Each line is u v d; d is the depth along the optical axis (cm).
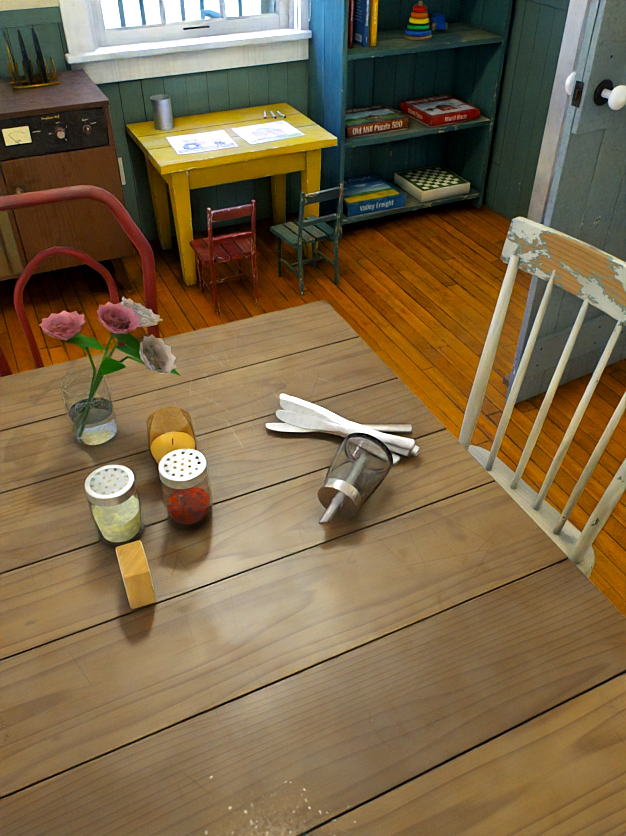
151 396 116.1
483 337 265.6
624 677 78.0
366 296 288.4
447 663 79.3
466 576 88.4
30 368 250.4
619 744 72.4
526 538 93.1
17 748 72.0
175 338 129.1
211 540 92.9
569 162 183.8
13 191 246.7
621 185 199.5
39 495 99.0
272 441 107.7
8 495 99.0
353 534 93.6
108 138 250.4
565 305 217.3
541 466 212.5
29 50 264.1
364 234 331.7
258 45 295.9
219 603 85.4
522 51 306.4
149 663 79.3
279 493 99.4
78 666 79.0
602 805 67.9
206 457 104.9
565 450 129.7
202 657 79.9
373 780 69.6
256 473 102.4
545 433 223.9
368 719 74.4
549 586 87.3
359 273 303.1
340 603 85.4
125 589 86.9
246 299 286.6
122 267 283.8
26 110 234.1
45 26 261.9
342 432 106.5
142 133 282.8
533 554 91.1
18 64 265.2
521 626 83.0
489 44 314.9
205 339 128.9
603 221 204.2
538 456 215.8
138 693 76.6
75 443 107.4
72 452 105.8
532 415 230.7
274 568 89.4
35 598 85.9
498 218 345.1
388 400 115.3
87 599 85.8
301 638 81.7
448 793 68.7
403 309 280.8
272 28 301.0
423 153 360.1
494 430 225.0
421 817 67.1
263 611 84.5
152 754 71.6
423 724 74.0
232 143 273.7
